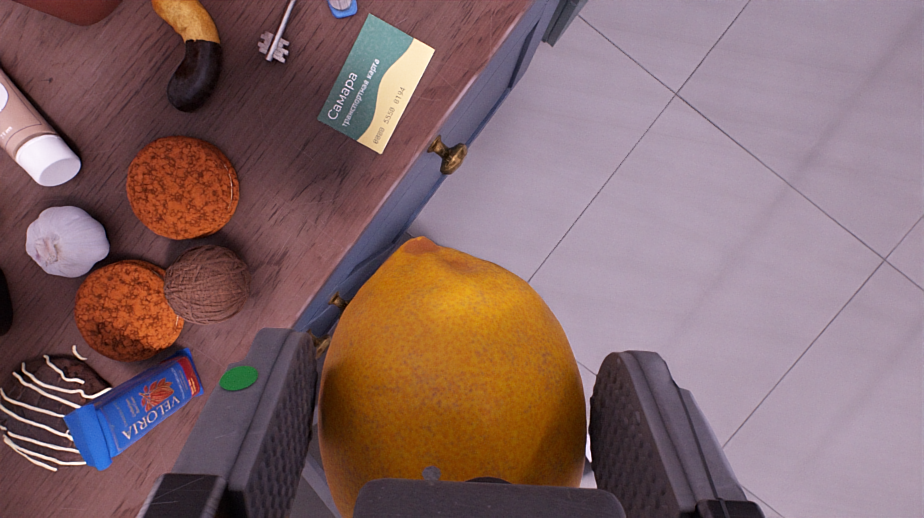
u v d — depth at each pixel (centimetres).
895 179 126.3
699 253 128.4
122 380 44.7
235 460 10.0
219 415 10.7
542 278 129.4
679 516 10.1
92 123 42.5
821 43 123.2
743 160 126.1
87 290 41.9
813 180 126.4
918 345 130.3
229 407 10.9
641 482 11.8
